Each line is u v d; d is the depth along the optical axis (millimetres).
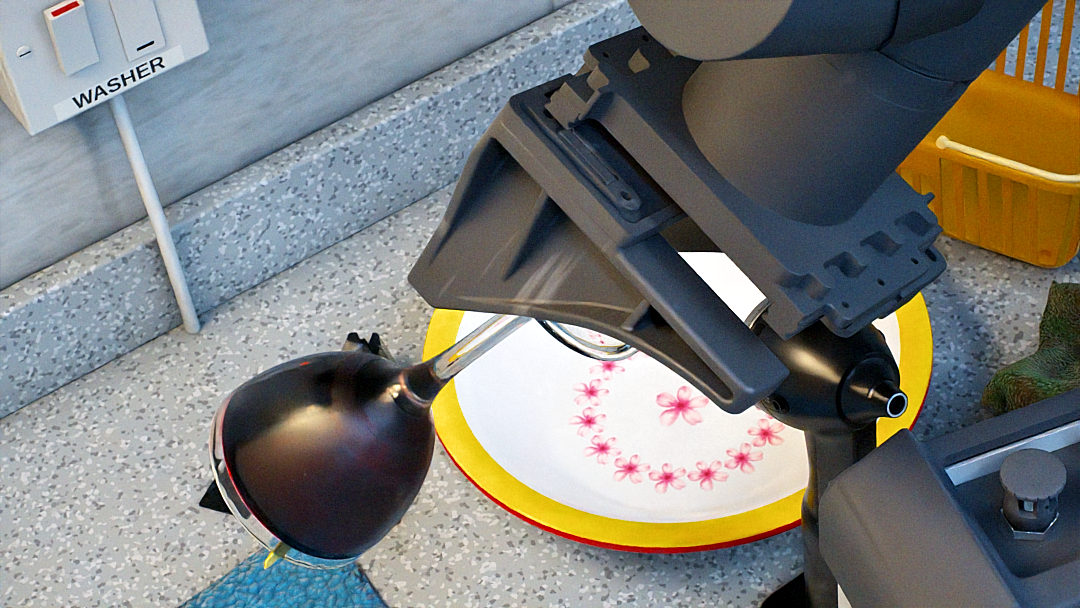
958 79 576
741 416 1032
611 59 620
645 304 606
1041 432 671
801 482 964
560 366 1061
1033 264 1084
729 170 599
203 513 1033
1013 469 638
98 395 1088
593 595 981
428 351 1020
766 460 1013
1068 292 1015
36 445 1070
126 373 1095
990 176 1120
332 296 1116
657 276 599
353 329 1100
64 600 1008
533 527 1009
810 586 915
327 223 1127
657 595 978
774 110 586
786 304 591
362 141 1107
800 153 589
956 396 1034
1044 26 1125
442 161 1146
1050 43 1186
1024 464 639
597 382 1054
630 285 620
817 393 809
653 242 608
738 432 1026
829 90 577
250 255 1110
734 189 600
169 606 1000
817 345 811
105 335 1088
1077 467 665
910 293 645
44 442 1071
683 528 940
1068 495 658
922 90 575
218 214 1083
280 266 1126
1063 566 628
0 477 1059
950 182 1120
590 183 603
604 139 619
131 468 1055
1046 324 1025
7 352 1060
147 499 1042
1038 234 1049
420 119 1120
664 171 600
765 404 830
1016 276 1080
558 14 1148
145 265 1076
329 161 1103
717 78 600
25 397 1083
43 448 1069
